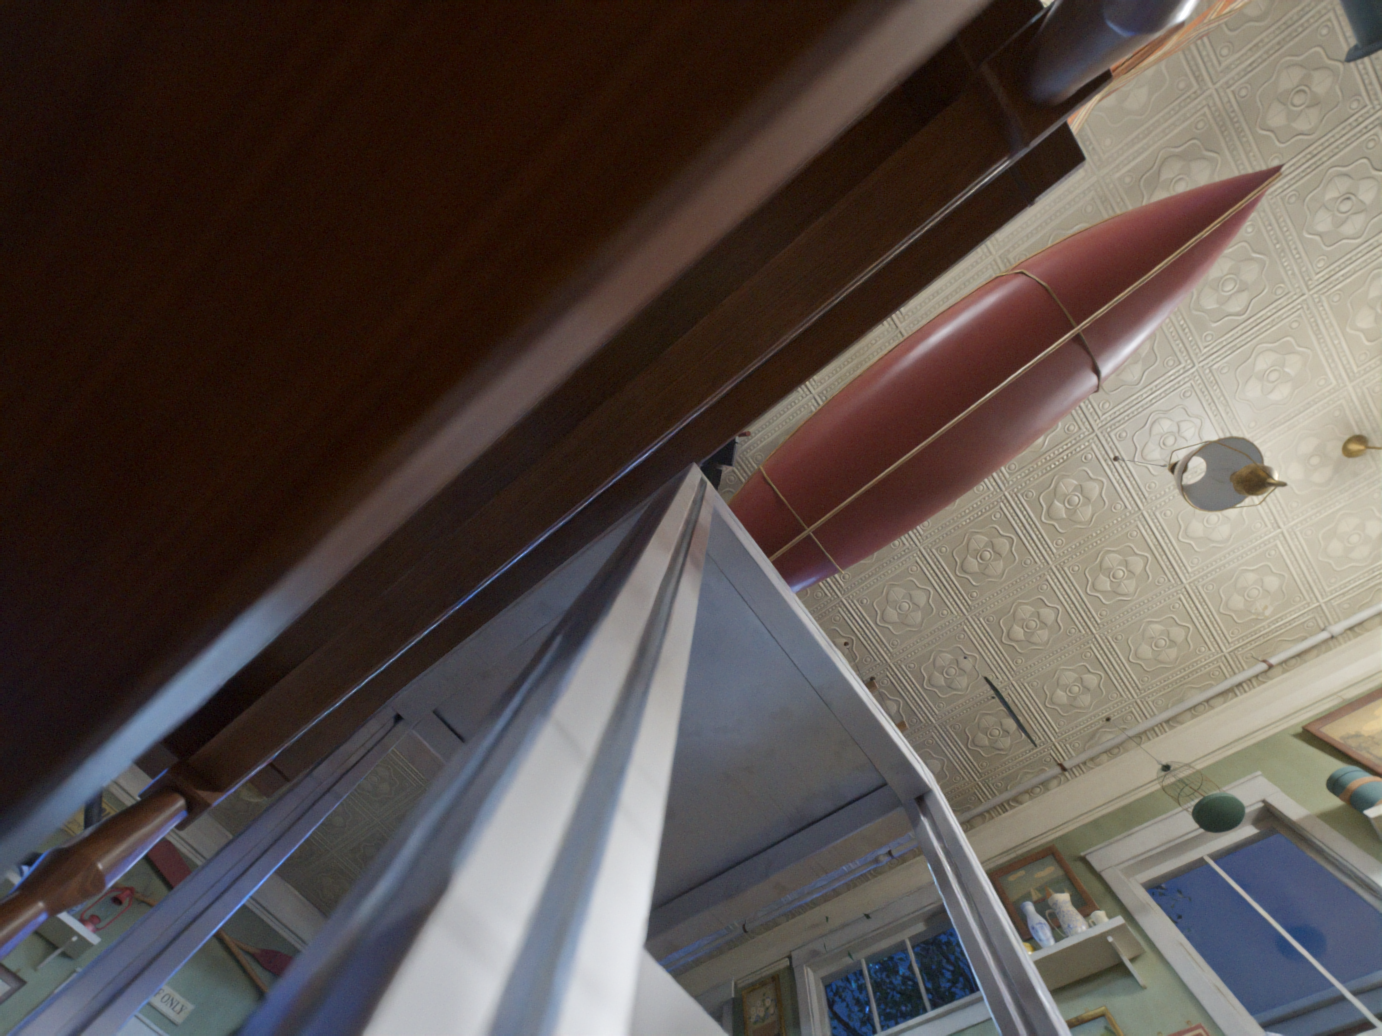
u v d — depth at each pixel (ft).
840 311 1.803
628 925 0.271
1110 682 10.443
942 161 1.379
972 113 1.345
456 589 1.836
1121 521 9.540
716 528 1.467
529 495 1.719
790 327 1.519
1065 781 11.155
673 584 0.712
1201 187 6.518
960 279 8.622
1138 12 0.936
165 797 2.060
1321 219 8.043
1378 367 8.552
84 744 0.220
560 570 1.581
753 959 12.866
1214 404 8.881
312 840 13.174
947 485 7.424
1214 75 7.644
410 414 0.169
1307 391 8.725
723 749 1.820
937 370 7.001
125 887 11.142
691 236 0.178
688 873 1.989
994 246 8.454
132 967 0.971
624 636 0.471
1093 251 6.547
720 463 3.043
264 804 12.948
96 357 0.171
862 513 7.564
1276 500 9.247
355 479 0.177
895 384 7.164
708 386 1.582
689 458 1.983
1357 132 7.713
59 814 0.283
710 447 1.966
